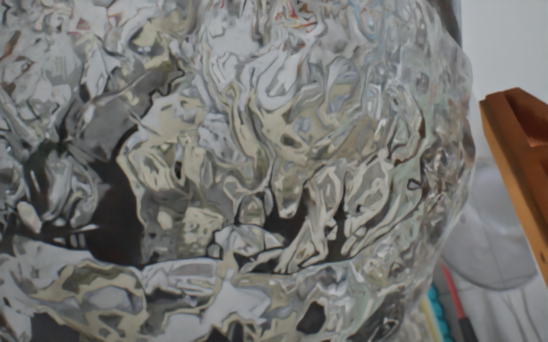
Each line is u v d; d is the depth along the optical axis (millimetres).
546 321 1112
